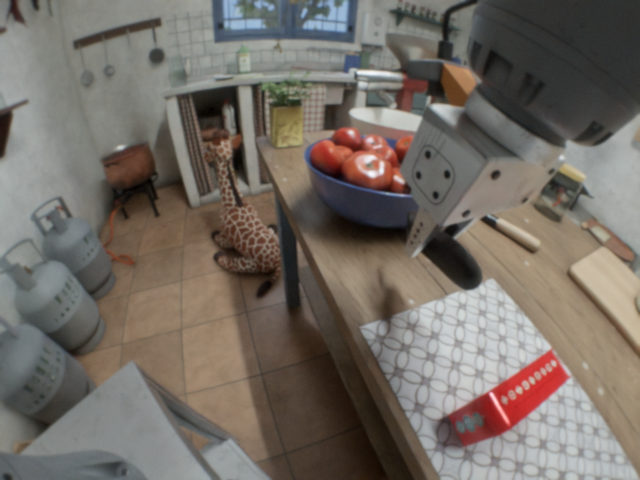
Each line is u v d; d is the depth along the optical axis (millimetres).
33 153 794
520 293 348
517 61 73
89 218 1407
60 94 951
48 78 796
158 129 1685
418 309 314
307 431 855
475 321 305
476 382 249
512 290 351
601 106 63
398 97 741
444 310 315
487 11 71
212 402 888
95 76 1147
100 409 271
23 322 691
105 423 260
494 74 88
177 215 1717
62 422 240
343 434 856
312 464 774
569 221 554
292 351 1077
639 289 361
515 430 210
